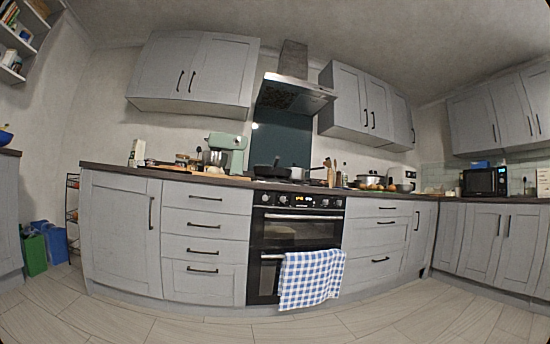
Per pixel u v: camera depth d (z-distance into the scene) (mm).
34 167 715
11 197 317
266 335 787
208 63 1205
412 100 2064
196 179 857
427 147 2037
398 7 825
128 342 465
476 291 757
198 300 821
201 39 1188
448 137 1687
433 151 1932
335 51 1540
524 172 679
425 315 773
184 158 1307
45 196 861
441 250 1239
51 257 642
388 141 1600
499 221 701
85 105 1153
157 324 677
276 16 1191
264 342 727
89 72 1156
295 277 887
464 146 1276
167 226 820
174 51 1139
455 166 1575
